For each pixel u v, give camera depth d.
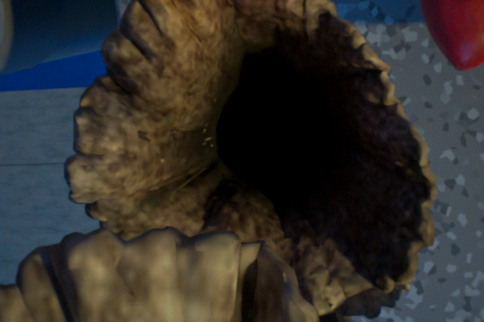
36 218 1.413
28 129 1.396
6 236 1.432
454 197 0.304
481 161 0.300
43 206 1.407
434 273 0.309
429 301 0.311
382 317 0.316
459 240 0.305
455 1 0.270
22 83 1.387
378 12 0.302
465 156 0.301
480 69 0.296
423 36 0.299
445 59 0.299
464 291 0.307
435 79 0.300
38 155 1.397
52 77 1.372
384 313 0.316
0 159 1.416
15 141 1.405
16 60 0.392
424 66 0.301
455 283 0.308
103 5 0.438
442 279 0.309
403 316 0.314
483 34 0.270
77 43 0.425
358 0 0.304
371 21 0.303
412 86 0.303
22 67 0.404
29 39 0.390
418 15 0.299
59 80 1.370
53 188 1.398
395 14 0.301
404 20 0.300
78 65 1.358
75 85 1.364
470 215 0.303
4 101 1.400
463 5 0.270
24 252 1.427
